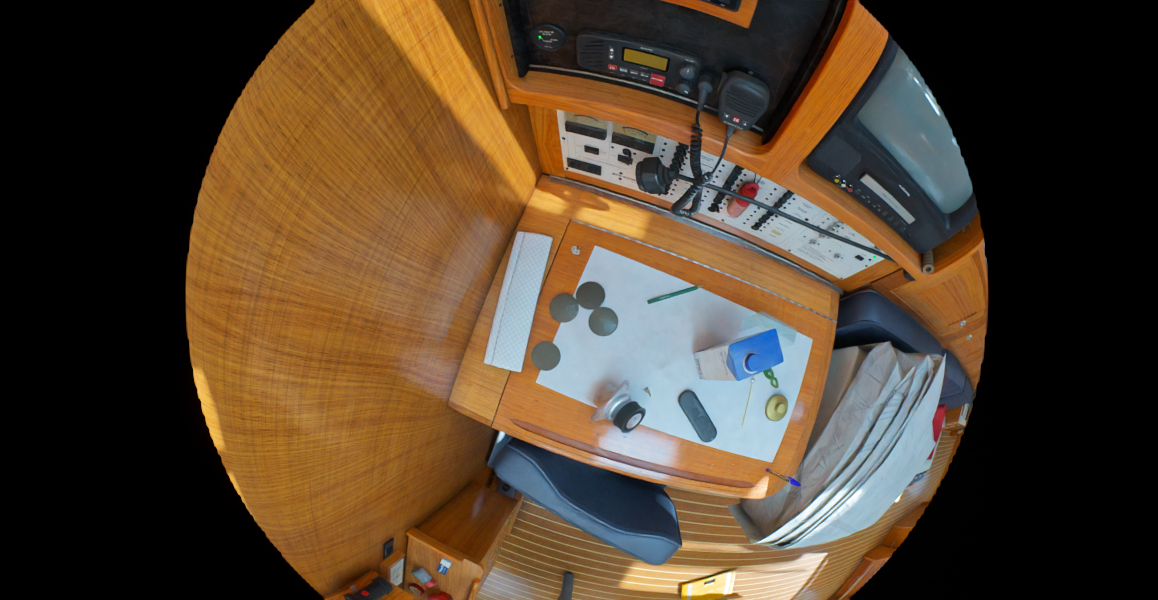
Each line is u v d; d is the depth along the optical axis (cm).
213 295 8.2
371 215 26.9
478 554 55.0
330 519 23.2
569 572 115.0
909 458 40.2
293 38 5.3
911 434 37.8
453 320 54.7
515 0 26.4
